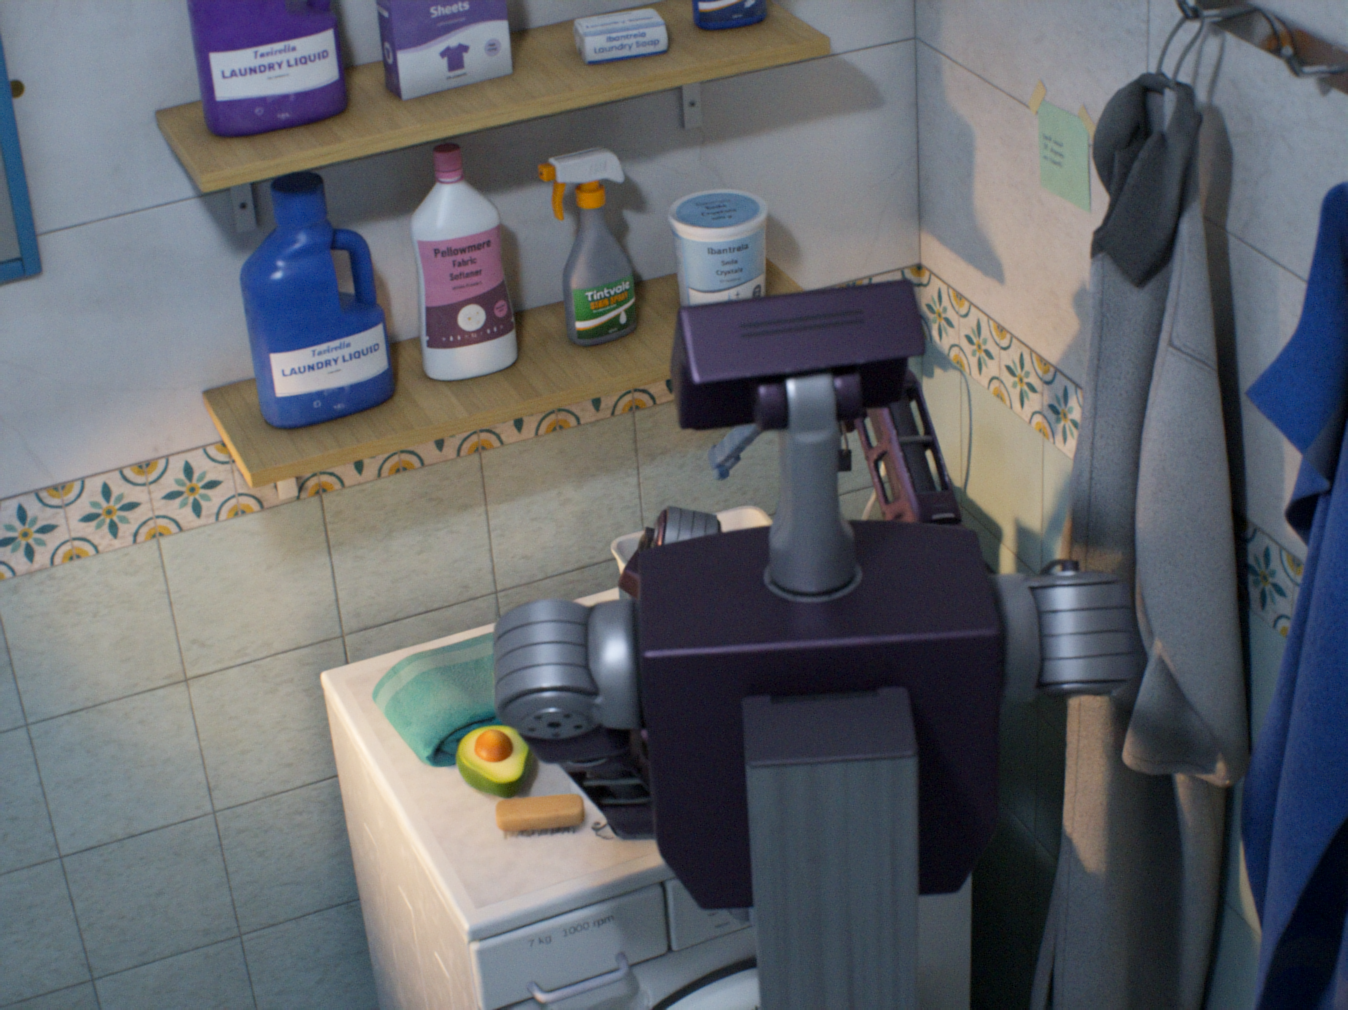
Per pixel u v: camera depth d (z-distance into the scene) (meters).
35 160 2.546
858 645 1.954
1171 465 2.401
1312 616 2.182
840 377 1.927
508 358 2.738
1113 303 2.378
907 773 1.889
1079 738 2.625
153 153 2.598
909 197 3.020
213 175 2.409
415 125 2.476
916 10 2.897
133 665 2.875
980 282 2.933
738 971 2.701
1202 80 2.366
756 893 1.949
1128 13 2.460
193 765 2.973
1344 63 2.130
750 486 3.123
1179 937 2.791
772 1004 2.008
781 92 2.879
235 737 2.980
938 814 2.042
